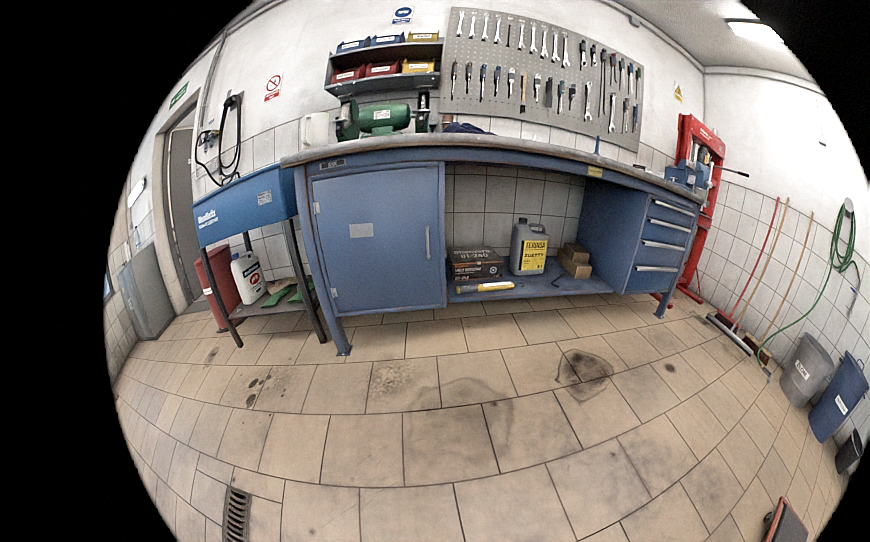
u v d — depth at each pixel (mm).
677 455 618
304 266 1279
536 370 1003
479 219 1466
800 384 586
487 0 565
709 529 326
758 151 819
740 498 365
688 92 1062
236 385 648
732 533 260
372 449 626
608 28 731
